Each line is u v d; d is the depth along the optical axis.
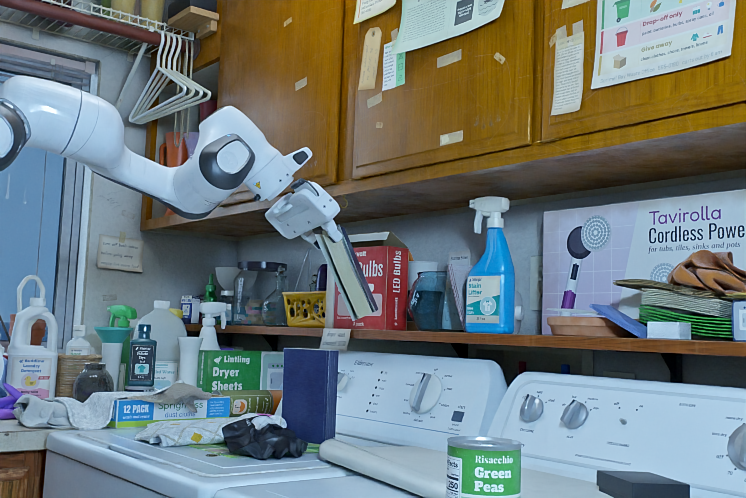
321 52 1.868
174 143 2.387
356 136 1.745
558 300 1.632
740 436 1.151
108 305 2.548
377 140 1.679
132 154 1.498
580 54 1.296
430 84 1.567
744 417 1.174
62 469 1.642
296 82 1.939
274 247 2.639
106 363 2.349
